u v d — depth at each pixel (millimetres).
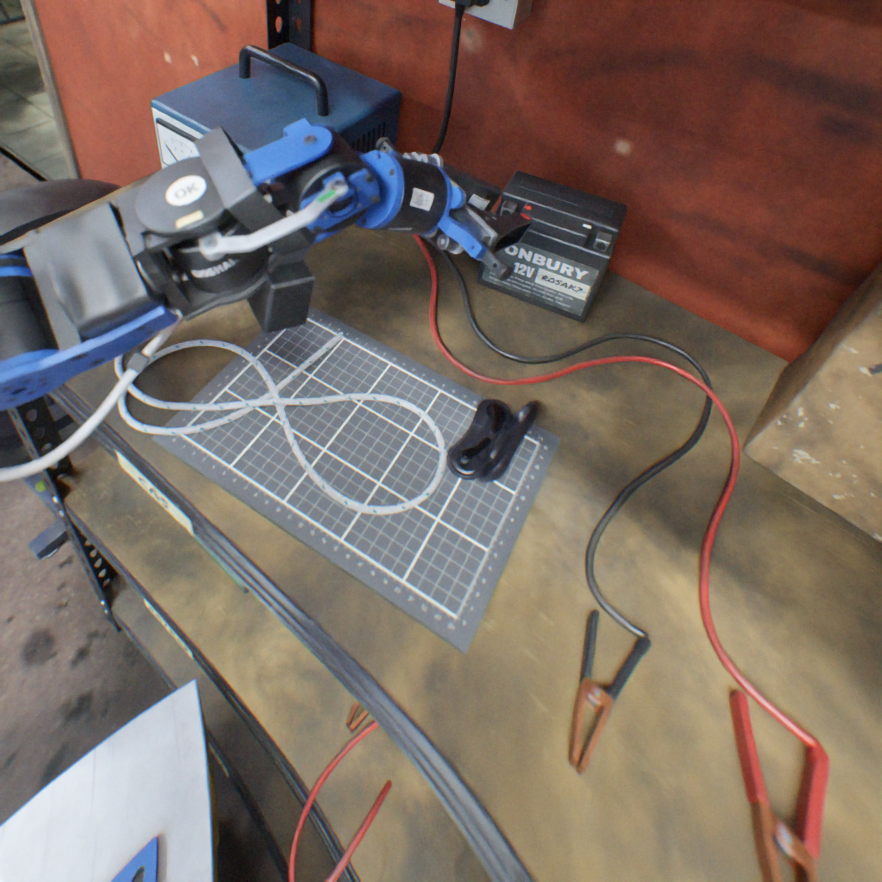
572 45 625
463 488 490
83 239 380
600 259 585
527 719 389
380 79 796
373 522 464
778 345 642
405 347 593
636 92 608
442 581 437
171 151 648
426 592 431
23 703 1071
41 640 1122
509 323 629
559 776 375
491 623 424
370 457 502
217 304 420
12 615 1146
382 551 449
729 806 382
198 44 991
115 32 1120
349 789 670
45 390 401
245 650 742
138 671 1096
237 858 975
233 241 373
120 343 393
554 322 636
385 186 446
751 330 652
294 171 409
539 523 479
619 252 704
